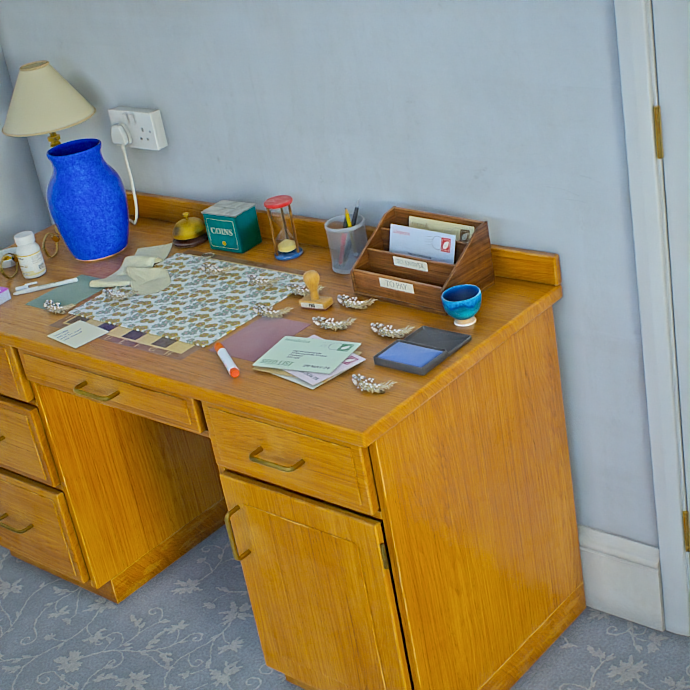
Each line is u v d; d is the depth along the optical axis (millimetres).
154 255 3014
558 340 2592
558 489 2657
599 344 2530
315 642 2532
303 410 2247
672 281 2362
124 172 3267
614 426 2595
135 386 2552
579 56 2282
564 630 2772
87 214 2979
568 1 2249
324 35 2643
